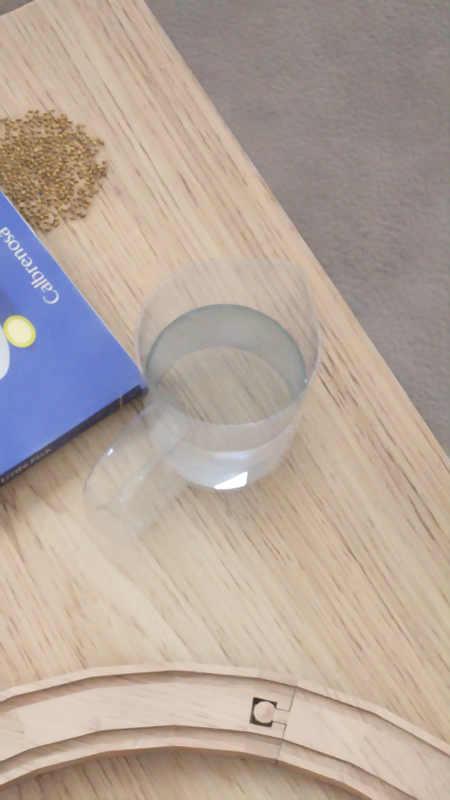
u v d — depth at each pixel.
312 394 1.060
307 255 1.090
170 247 1.089
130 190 1.101
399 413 1.057
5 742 0.973
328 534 1.031
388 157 1.619
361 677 1.004
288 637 1.010
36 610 1.011
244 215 1.098
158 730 0.981
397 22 1.667
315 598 1.018
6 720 0.977
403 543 1.031
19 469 1.031
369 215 1.598
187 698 0.984
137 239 1.090
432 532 1.034
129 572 1.020
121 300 1.076
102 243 1.088
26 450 1.027
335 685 1.002
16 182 1.099
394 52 1.656
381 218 1.598
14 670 0.999
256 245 1.091
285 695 0.990
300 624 1.013
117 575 1.019
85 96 1.122
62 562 1.020
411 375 1.548
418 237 1.593
